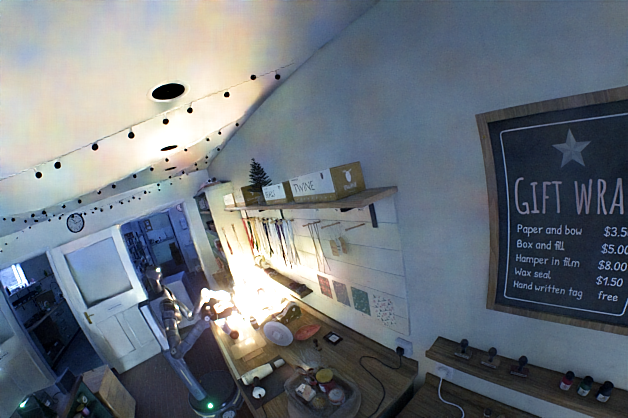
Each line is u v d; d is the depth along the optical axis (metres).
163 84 0.666
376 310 0.984
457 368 0.566
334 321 1.366
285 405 0.861
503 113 0.377
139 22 0.341
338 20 0.591
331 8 0.520
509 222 0.446
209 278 3.214
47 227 1.825
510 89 0.354
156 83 0.643
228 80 0.844
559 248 0.345
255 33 0.573
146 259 4.016
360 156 0.817
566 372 0.332
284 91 1.054
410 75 0.547
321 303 1.471
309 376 0.774
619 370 0.211
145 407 1.577
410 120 0.606
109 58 0.400
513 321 0.481
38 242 1.735
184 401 1.709
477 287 0.573
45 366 1.563
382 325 0.980
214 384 1.693
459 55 0.415
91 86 0.460
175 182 2.934
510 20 0.281
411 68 0.535
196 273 6.041
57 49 0.264
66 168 0.907
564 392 0.290
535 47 0.268
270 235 1.612
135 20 0.328
